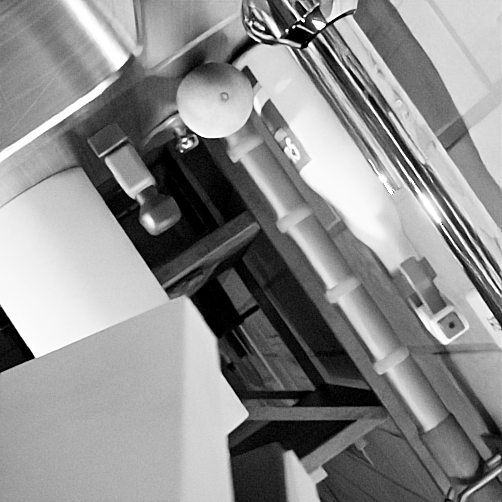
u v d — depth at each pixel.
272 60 0.900
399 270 0.934
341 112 0.574
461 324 0.885
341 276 1.500
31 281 0.875
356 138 0.576
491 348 1.322
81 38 0.734
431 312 0.903
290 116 0.900
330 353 2.759
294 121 0.900
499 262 0.501
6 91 0.736
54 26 0.737
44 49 0.739
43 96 0.738
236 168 2.039
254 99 0.919
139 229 3.459
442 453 1.490
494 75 0.826
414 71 0.978
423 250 1.324
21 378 0.100
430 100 0.987
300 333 3.090
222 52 0.875
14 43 0.737
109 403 0.090
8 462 0.090
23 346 9.941
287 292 2.783
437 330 0.900
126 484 0.080
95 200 0.909
